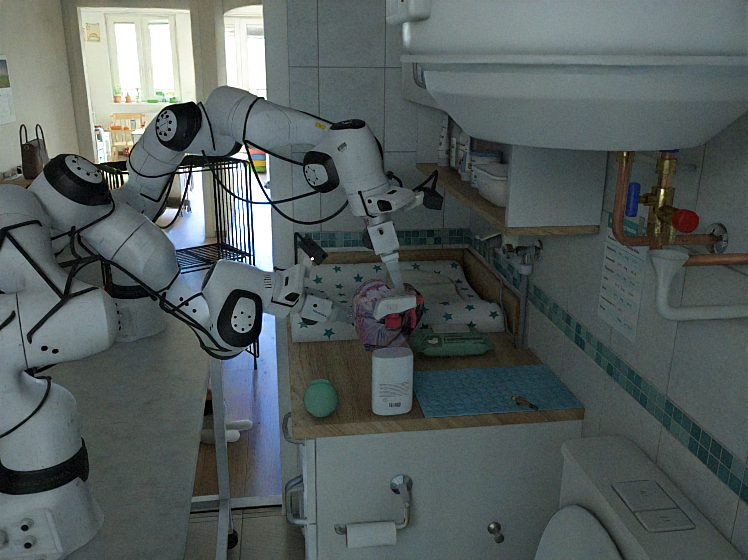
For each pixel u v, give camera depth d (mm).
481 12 647
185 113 1481
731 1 593
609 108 655
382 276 2115
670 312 837
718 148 963
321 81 2032
